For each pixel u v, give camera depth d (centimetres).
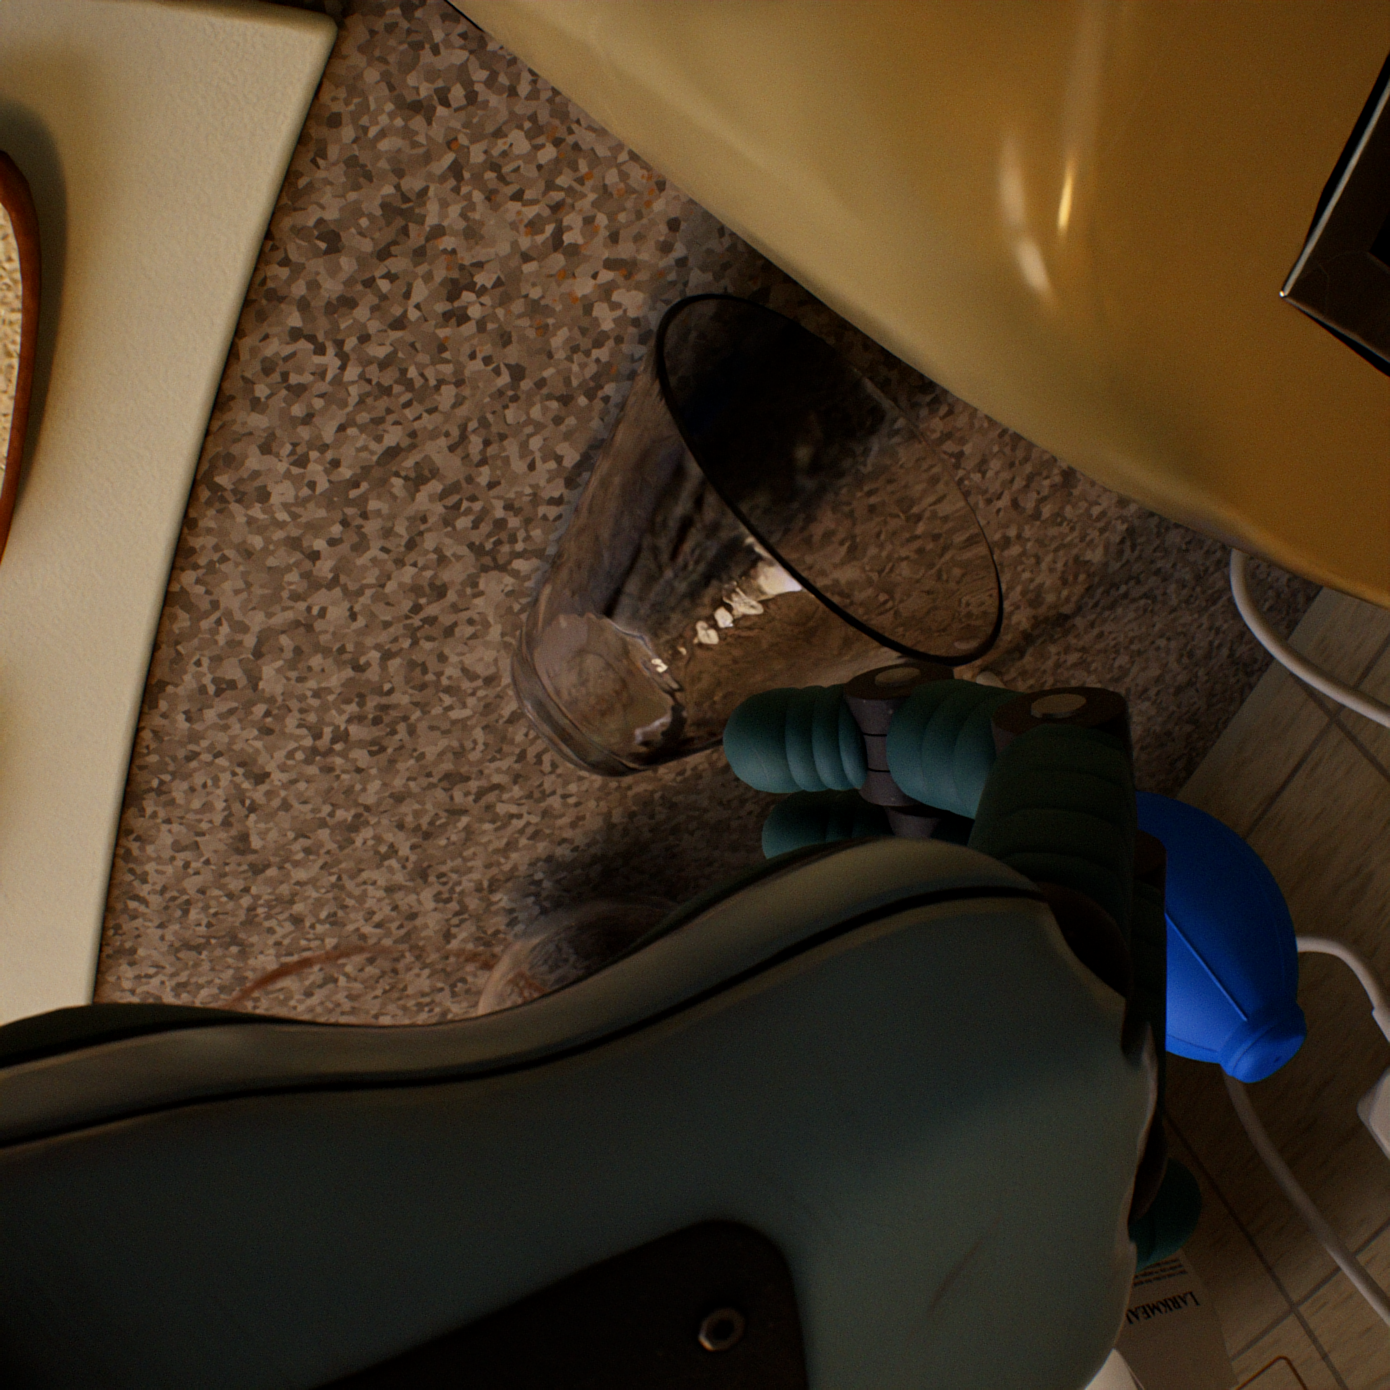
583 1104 7.1
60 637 27.9
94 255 23.1
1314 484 11.6
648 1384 6.5
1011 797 11.0
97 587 27.6
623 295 29.4
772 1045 7.5
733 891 8.6
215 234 24.0
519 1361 6.2
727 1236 6.8
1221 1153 46.8
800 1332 7.0
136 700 29.8
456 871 38.4
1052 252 9.2
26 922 32.2
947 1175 7.6
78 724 29.4
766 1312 6.9
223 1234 5.9
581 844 39.7
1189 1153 48.0
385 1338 6.0
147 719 31.2
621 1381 6.4
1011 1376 8.6
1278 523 11.7
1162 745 48.3
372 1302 6.0
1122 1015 8.6
